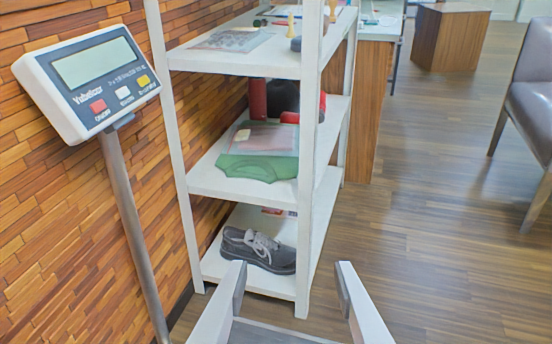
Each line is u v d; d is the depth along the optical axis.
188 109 1.126
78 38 0.607
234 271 0.158
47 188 0.679
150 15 0.855
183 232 1.211
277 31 1.118
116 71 0.652
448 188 1.852
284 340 1.111
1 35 0.560
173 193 1.118
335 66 1.643
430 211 1.704
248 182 1.100
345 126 1.736
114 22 0.778
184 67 0.902
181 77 1.065
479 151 2.151
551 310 1.249
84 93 0.585
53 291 0.726
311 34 0.770
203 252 1.384
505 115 1.965
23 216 0.644
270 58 0.878
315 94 0.833
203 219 1.345
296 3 2.030
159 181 1.037
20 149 0.616
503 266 1.416
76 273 0.785
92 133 0.581
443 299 1.297
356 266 1.437
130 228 0.806
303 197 0.987
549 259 1.440
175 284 1.217
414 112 2.630
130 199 0.777
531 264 1.421
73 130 0.566
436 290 1.330
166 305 1.173
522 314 1.238
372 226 1.628
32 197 0.653
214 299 0.134
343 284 0.147
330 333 1.199
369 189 1.861
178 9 0.998
